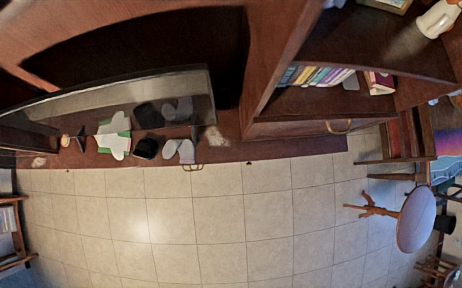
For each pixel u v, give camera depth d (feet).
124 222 4.878
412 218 2.493
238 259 4.755
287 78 1.713
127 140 3.275
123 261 4.712
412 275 4.427
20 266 4.021
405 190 4.925
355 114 1.900
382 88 1.803
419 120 2.925
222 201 4.969
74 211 4.890
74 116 1.936
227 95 3.212
